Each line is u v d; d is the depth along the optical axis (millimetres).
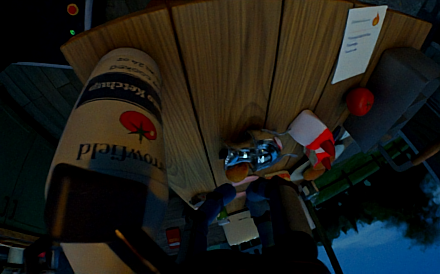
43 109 894
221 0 132
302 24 168
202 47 167
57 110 954
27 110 837
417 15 970
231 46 174
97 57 138
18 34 377
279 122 319
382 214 9460
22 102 777
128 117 86
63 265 1079
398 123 301
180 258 84
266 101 261
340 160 4574
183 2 134
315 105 308
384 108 266
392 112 248
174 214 2569
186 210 2371
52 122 1006
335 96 303
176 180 396
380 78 255
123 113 85
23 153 736
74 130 69
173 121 241
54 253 912
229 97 235
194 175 399
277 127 331
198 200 499
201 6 133
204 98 224
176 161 328
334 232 42421
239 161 274
